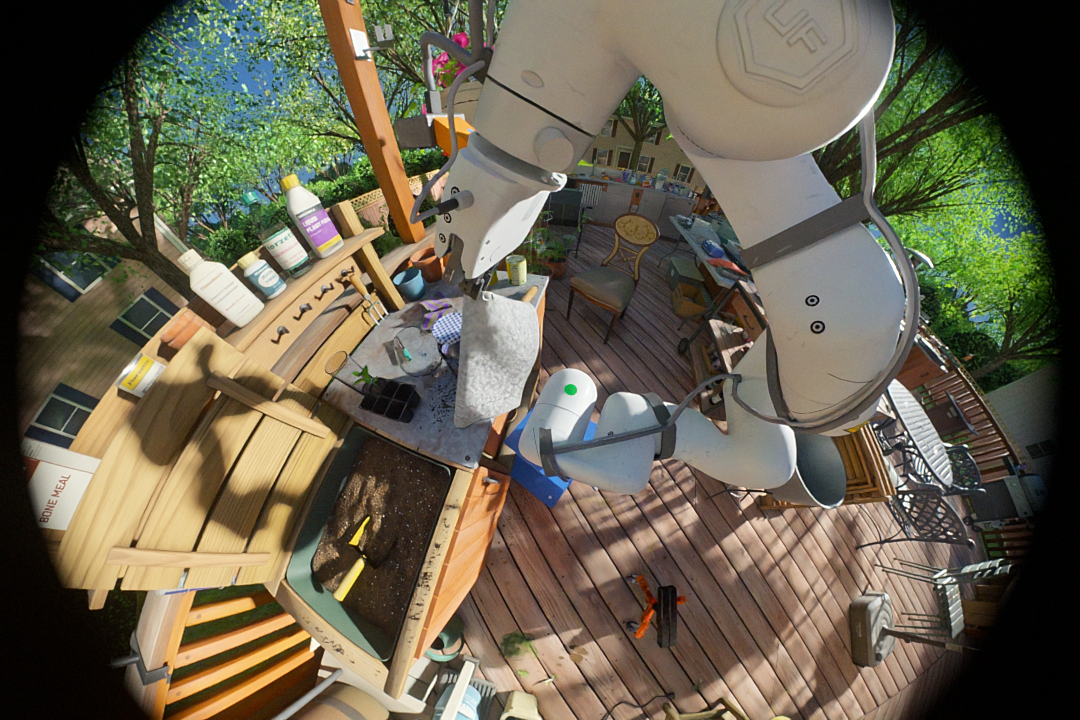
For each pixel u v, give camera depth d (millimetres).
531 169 100
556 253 2024
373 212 4730
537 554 895
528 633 646
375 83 283
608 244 2997
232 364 186
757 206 89
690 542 875
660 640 471
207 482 130
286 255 257
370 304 591
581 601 742
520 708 353
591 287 1421
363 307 566
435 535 316
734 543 815
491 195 98
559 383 312
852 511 688
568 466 240
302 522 284
